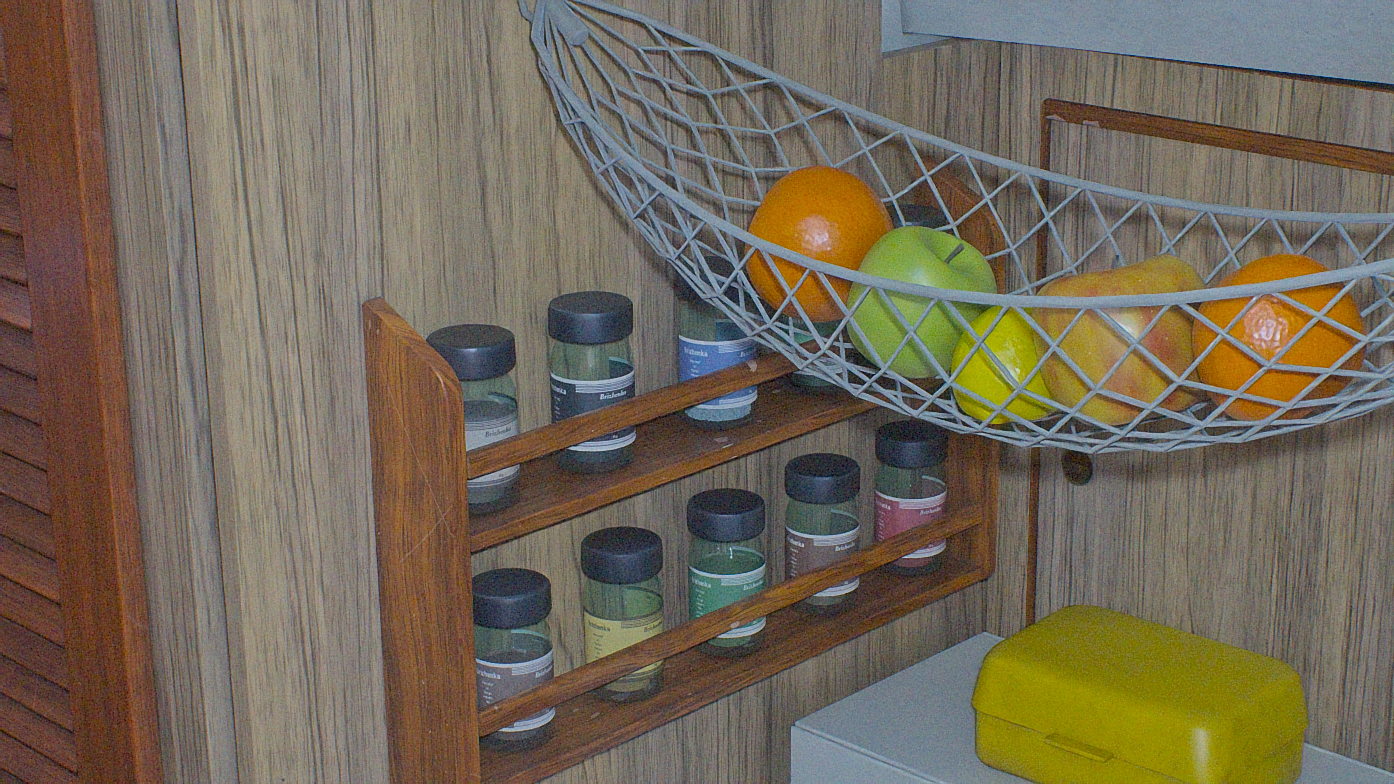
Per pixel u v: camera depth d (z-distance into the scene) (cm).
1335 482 140.2
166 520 119.5
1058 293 96.6
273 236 113.1
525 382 126.7
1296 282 83.5
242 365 113.4
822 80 138.4
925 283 102.1
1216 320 91.1
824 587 138.3
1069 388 96.3
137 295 116.5
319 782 122.3
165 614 121.7
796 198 106.3
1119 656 137.4
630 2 126.3
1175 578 150.0
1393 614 139.5
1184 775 130.0
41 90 115.1
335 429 118.2
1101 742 133.3
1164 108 141.9
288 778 120.8
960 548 150.2
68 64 113.0
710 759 144.1
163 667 123.1
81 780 128.7
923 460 145.1
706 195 133.5
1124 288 95.2
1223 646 138.5
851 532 141.0
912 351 103.1
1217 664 136.1
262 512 116.1
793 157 138.0
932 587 146.2
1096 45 142.1
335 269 116.1
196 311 115.6
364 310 117.4
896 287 93.5
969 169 150.0
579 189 126.5
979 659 154.2
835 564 138.9
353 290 117.2
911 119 144.9
